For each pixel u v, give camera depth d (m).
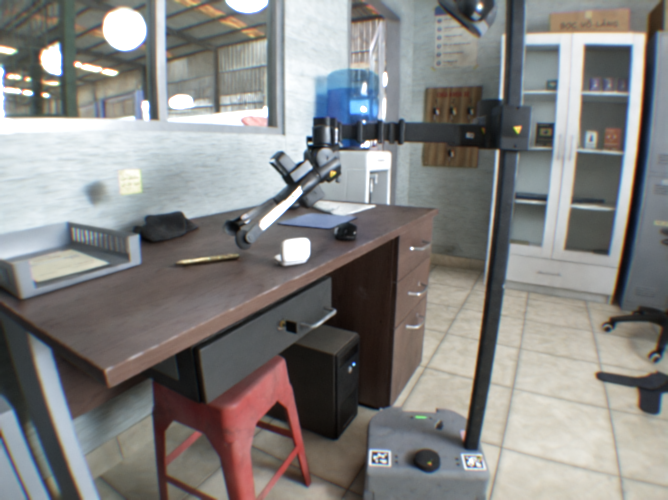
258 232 0.736
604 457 1.149
